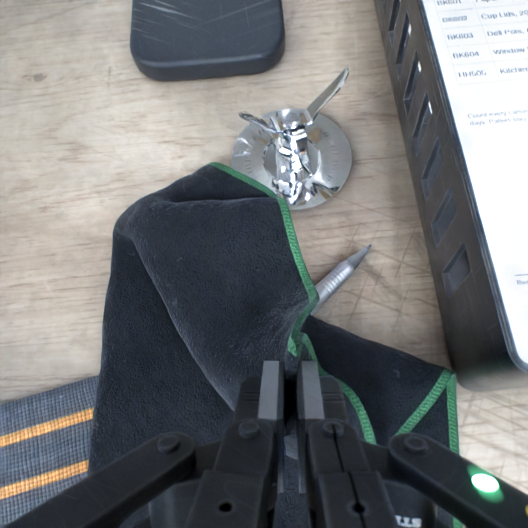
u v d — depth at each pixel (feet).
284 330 0.585
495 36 0.890
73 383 0.687
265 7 0.899
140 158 0.841
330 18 0.953
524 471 0.627
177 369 0.661
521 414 0.654
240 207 0.675
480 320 0.546
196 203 0.678
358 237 0.766
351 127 0.849
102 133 0.865
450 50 0.881
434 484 0.312
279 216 0.675
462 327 0.610
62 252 0.776
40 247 0.781
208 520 0.262
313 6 0.968
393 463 0.341
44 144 0.861
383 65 0.901
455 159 0.576
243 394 0.460
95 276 0.757
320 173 0.803
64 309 0.738
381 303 0.723
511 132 0.807
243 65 0.869
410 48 0.723
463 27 0.902
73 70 0.926
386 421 0.629
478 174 0.778
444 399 0.658
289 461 0.634
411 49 0.719
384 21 0.876
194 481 0.344
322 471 0.325
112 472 0.328
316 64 0.909
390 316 0.714
